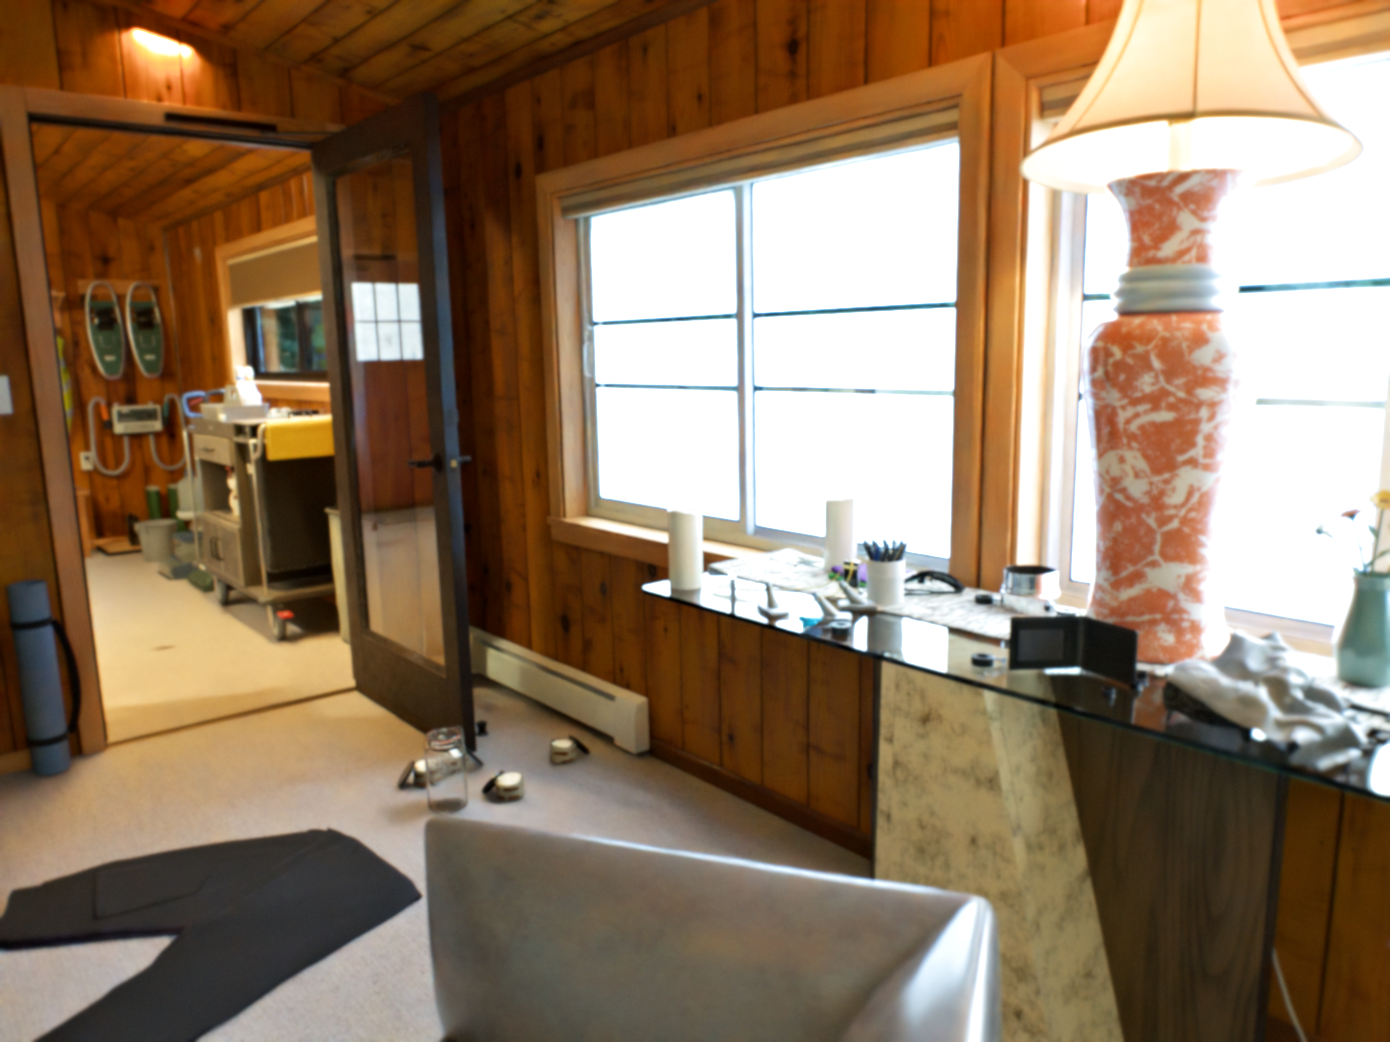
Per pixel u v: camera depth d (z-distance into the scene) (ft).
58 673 10.439
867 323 8.323
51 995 6.788
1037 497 7.061
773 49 8.112
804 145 8.091
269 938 7.347
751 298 9.314
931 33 6.972
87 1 10.164
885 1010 2.976
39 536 10.471
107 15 10.291
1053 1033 5.186
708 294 9.605
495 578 12.899
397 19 9.969
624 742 10.644
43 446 10.349
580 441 11.409
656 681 10.471
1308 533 5.963
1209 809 5.026
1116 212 6.605
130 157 16.920
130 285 22.806
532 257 11.258
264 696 12.753
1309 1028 5.863
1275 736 4.097
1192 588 5.369
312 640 15.228
